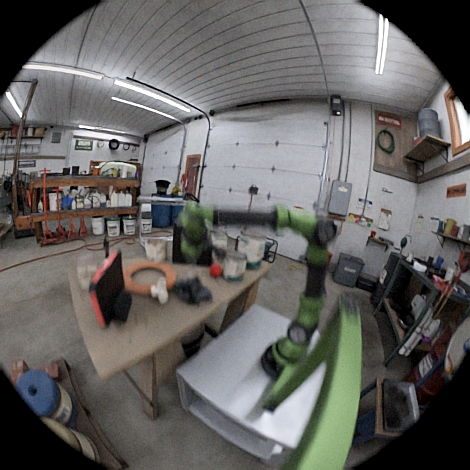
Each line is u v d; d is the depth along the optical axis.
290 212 0.342
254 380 0.403
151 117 4.474
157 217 3.895
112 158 6.100
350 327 0.127
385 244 2.114
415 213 1.634
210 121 4.130
